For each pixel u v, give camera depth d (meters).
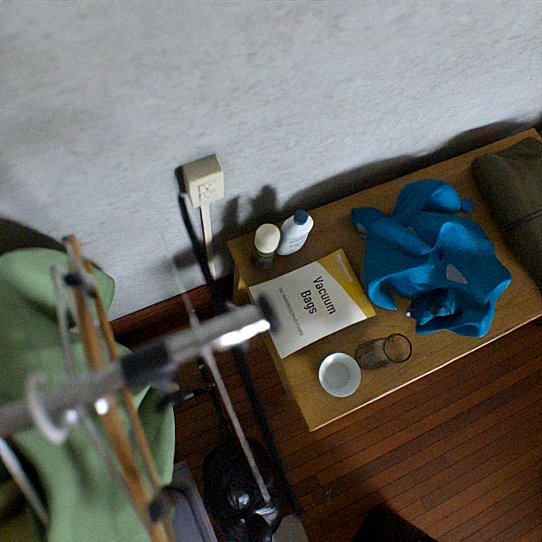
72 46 0.464
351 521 1.704
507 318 1.209
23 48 0.439
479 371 1.933
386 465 1.779
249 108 0.717
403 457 1.795
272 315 0.368
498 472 1.810
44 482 0.422
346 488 1.739
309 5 0.554
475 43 0.815
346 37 0.646
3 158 0.577
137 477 0.443
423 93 0.927
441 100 0.998
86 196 0.755
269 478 1.396
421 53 0.773
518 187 1.200
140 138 0.669
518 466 1.824
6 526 0.584
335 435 1.797
